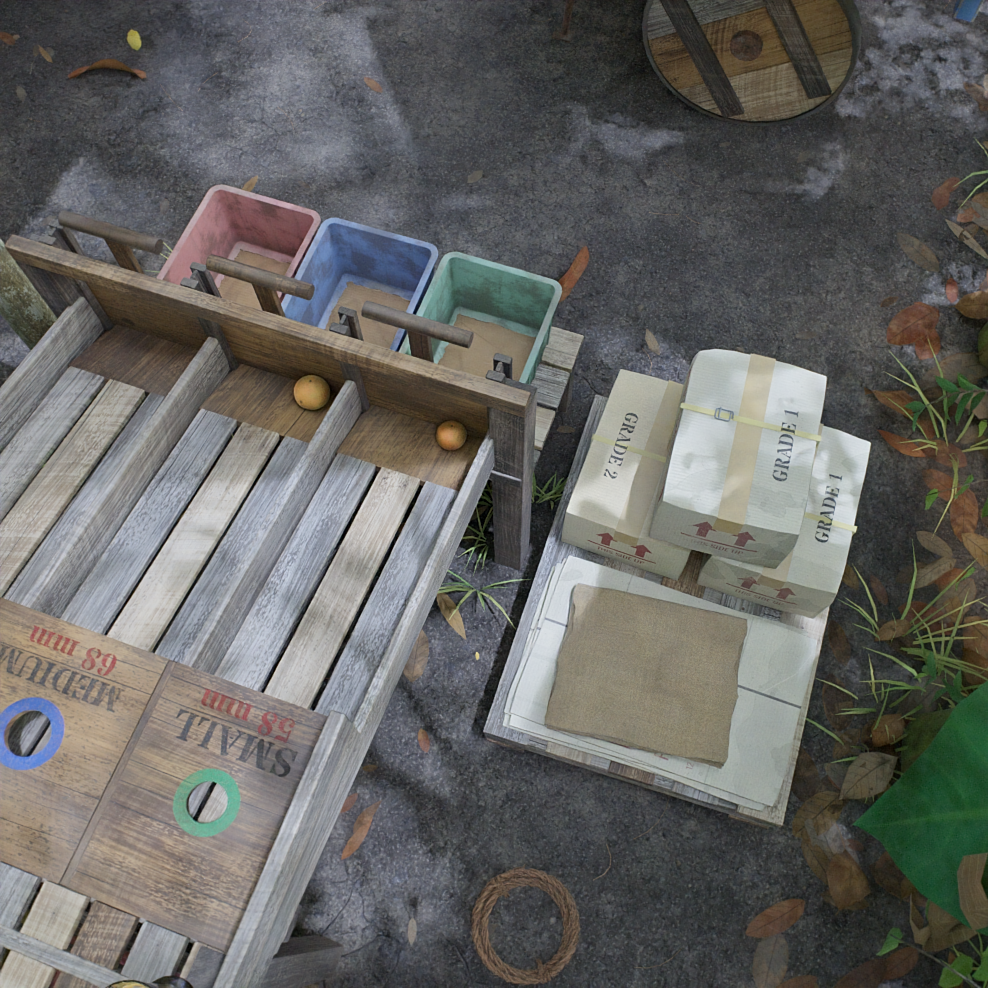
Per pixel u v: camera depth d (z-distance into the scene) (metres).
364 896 1.975
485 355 2.134
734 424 1.882
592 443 2.064
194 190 2.667
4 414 1.677
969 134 2.752
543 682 2.008
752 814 1.933
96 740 1.312
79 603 1.546
